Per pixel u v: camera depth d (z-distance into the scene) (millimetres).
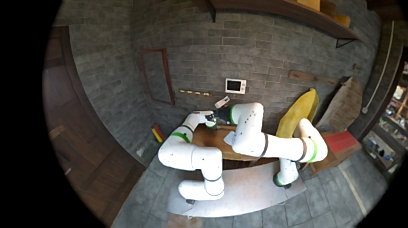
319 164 926
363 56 533
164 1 598
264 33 689
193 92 964
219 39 745
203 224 397
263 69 817
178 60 855
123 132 686
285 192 421
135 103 942
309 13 395
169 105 1114
